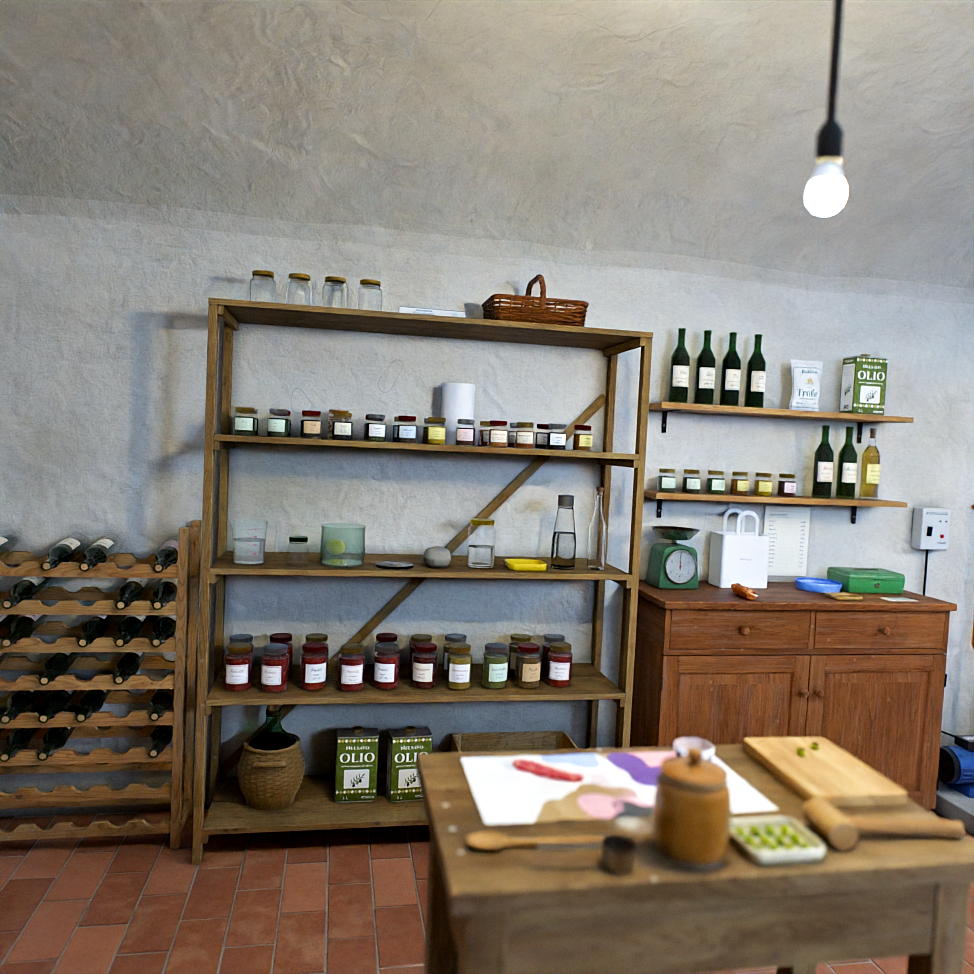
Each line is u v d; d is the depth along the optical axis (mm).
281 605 2992
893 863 1240
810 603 2911
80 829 2634
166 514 2896
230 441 2798
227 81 2416
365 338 2997
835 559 3427
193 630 2878
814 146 2746
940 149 2759
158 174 2723
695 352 3250
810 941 1253
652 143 2728
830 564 3424
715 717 2886
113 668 2839
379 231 2951
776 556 3363
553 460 3162
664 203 2989
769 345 3312
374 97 2492
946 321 3463
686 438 3264
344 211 2885
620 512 3228
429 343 3042
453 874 1148
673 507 3271
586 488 3193
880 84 2449
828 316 3355
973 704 3602
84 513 2843
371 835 2846
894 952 1284
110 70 2375
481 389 3092
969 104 2533
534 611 3184
